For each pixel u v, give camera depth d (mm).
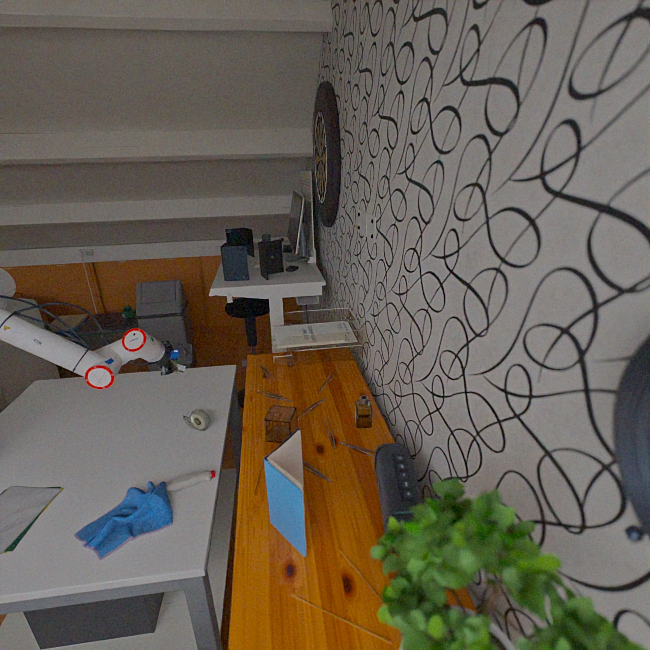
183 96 2286
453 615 436
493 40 599
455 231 766
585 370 472
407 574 517
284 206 3546
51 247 4099
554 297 513
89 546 993
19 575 947
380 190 1228
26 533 1056
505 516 401
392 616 468
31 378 2904
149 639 1370
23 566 968
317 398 1400
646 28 367
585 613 378
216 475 1237
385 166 1160
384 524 863
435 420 940
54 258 4101
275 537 883
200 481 1202
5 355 2715
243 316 2745
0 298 1189
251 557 839
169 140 2557
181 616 1437
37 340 1132
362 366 1682
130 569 954
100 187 3129
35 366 2925
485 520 390
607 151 418
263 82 2242
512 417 627
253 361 1675
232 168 3050
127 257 4202
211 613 1042
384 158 1164
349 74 1502
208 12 1653
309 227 2695
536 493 582
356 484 1022
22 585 924
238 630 708
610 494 450
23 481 1233
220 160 2933
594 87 428
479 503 405
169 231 4045
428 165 865
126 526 1057
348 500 974
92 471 1266
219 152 2582
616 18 396
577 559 510
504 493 668
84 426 1489
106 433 1446
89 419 1529
